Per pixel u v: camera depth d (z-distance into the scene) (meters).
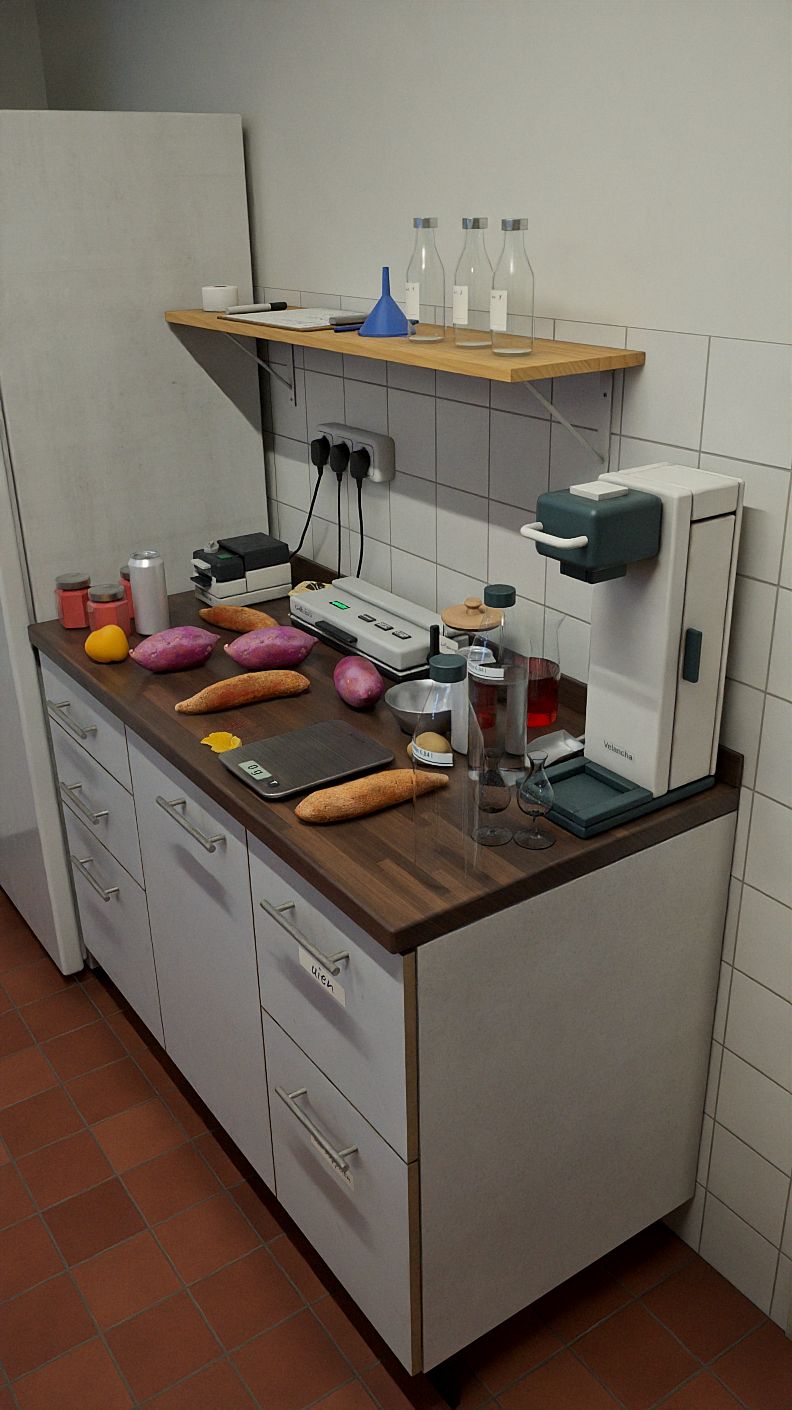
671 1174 1.898
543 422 1.806
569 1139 1.695
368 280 2.099
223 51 2.316
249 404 2.468
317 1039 1.650
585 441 1.680
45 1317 1.915
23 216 2.096
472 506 2.009
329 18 2.003
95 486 2.336
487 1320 1.729
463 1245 1.631
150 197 2.211
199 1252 2.026
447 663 1.327
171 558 2.482
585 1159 1.737
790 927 1.640
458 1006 1.455
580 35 1.557
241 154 2.283
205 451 2.446
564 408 1.760
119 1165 2.211
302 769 1.684
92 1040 2.539
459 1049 1.484
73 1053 2.502
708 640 1.524
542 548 1.443
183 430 2.403
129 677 2.064
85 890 2.522
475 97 1.753
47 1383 1.809
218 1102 2.107
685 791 1.602
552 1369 1.813
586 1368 1.813
